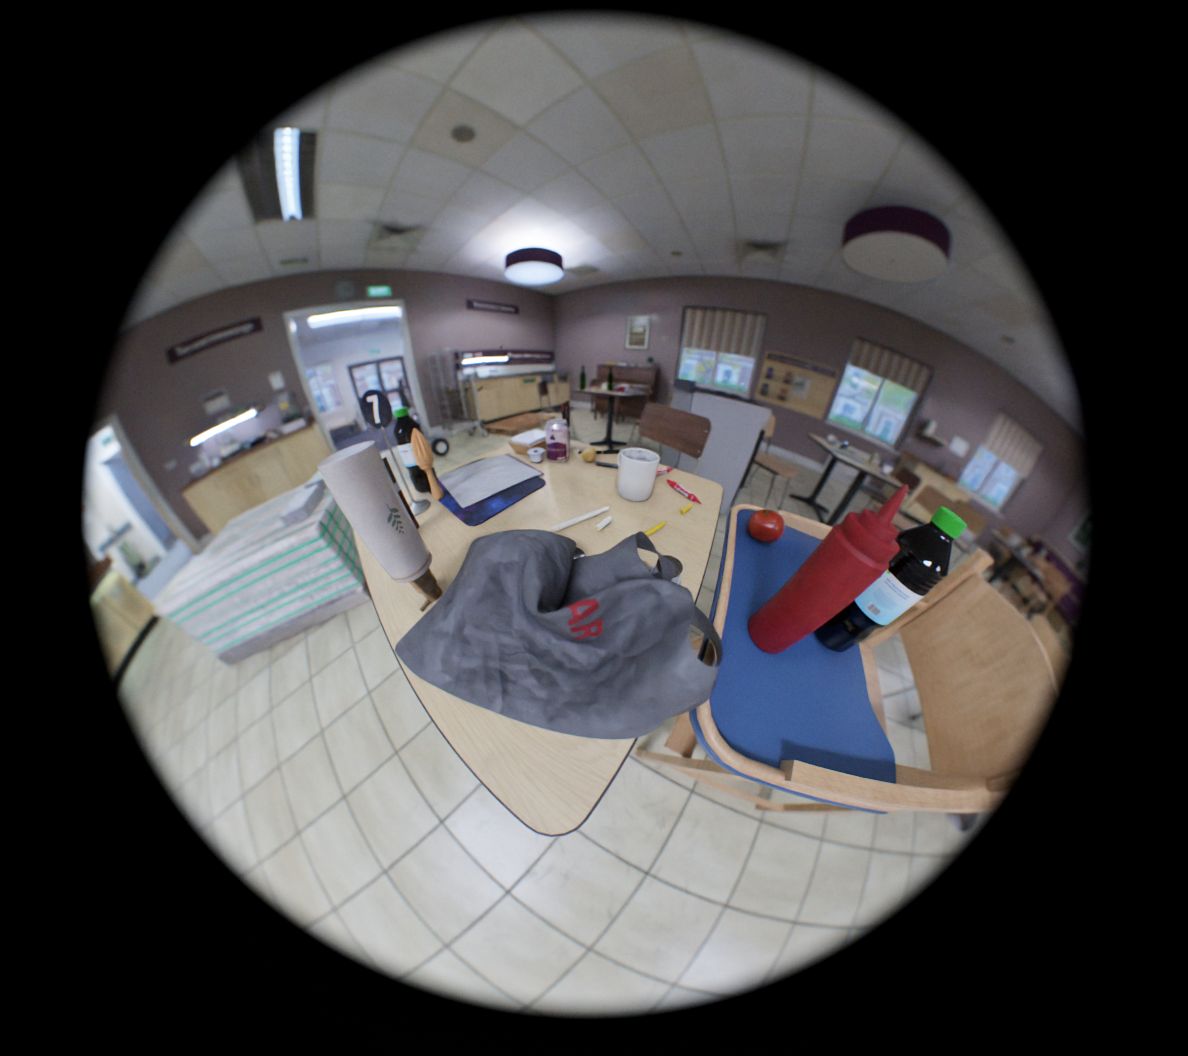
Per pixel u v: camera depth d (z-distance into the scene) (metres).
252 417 1.049
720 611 0.216
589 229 1.605
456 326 2.911
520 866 0.207
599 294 3.556
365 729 0.429
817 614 0.125
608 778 0.112
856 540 0.096
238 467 0.904
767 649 0.173
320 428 1.895
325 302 1.215
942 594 0.141
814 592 0.126
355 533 0.328
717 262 1.914
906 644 0.185
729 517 0.382
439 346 2.872
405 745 0.437
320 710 0.404
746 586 0.253
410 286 1.972
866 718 0.089
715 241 1.465
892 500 0.078
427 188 0.615
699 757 0.477
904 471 1.070
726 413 1.178
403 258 1.493
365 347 3.994
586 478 0.519
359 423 4.684
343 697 0.487
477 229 1.381
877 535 0.085
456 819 0.290
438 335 2.758
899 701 0.351
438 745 0.471
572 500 0.440
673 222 1.308
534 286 3.440
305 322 1.758
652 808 0.361
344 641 0.679
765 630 0.174
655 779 0.437
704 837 0.259
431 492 0.451
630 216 1.316
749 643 0.189
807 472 2.730
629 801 0.386
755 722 0.125
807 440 2.797
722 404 1.152
